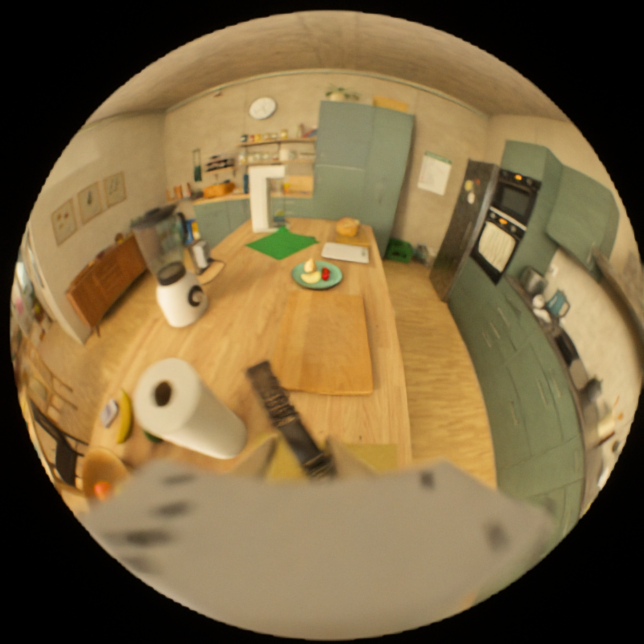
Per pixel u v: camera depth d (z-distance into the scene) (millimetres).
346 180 1910
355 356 507
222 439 255
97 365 1112
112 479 154
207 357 482
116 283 1544
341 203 2136
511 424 898
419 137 1673
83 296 986
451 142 1586
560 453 357
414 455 1084
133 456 240
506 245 1076
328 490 53
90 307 1128
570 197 368
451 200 2296
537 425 651
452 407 1338
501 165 893
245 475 75
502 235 1103
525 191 740
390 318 651
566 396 482
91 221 925
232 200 2130
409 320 2001
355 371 477
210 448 238
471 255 1668
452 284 2036
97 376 1035
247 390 436
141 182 1563
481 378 1458
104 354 1230
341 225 1042
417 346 1764
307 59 667
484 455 1016
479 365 1457
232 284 710
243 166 2184
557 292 801
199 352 488
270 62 637
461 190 1611
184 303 493
